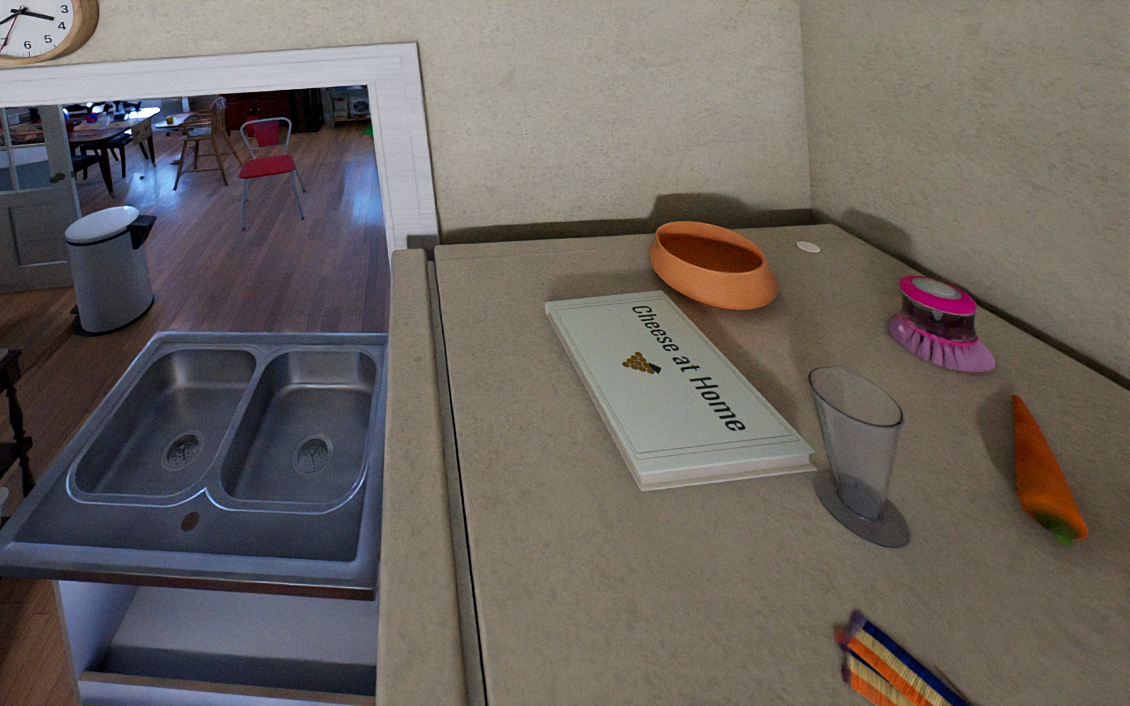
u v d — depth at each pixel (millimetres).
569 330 523
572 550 338
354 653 1131
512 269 664
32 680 1182
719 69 790
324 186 3981
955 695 260
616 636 293
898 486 364
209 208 3721
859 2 676
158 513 975
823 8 735
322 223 3362
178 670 1123
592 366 474
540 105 801
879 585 308
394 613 313
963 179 572
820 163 775
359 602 1224
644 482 376
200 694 1047
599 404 445
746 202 806
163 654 1152
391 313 598
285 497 1094
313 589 837
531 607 309
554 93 799
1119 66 435
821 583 311
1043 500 330
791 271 619
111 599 1194
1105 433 392
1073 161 473
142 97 798
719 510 356
